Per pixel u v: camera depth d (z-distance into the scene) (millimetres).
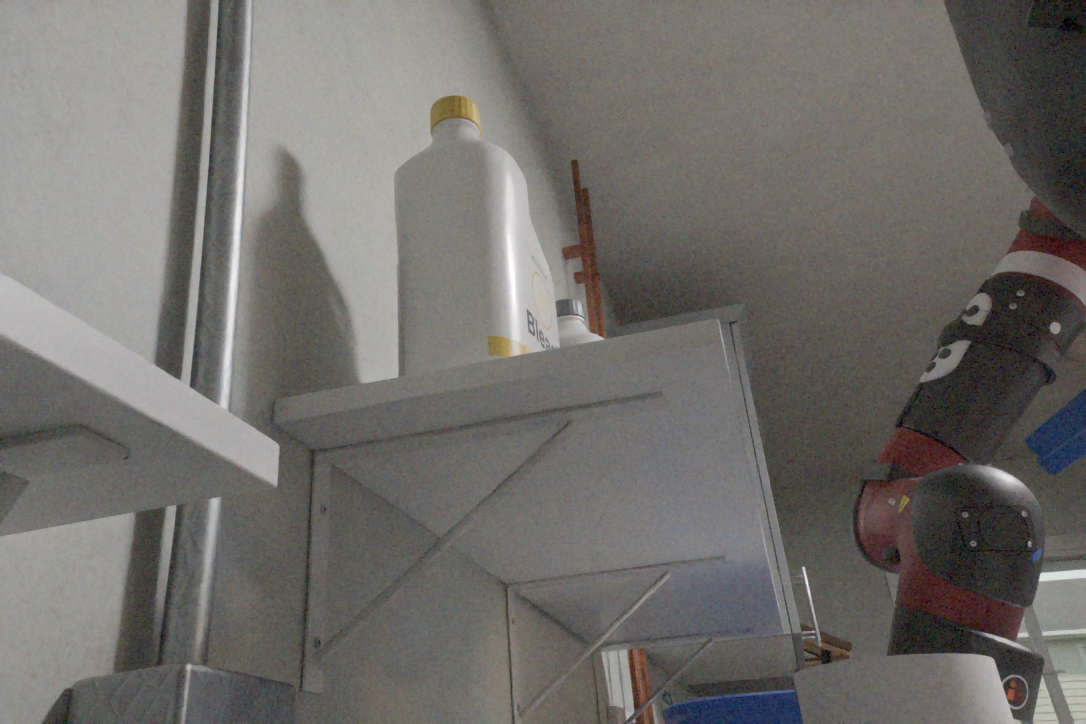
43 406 281
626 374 608
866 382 3393
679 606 1307
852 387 3426
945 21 1852
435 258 691
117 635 464
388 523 803
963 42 379
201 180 610
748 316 2869
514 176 737
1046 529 4129
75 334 269
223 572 555
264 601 593
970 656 613
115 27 556
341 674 676
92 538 457
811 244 2526
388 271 916
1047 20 311
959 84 2015
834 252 2572
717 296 2742
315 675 631
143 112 564
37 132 475
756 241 2490
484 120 1475
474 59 1484
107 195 516
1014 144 351
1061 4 308
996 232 2550
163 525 509
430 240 699
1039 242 961
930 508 777
